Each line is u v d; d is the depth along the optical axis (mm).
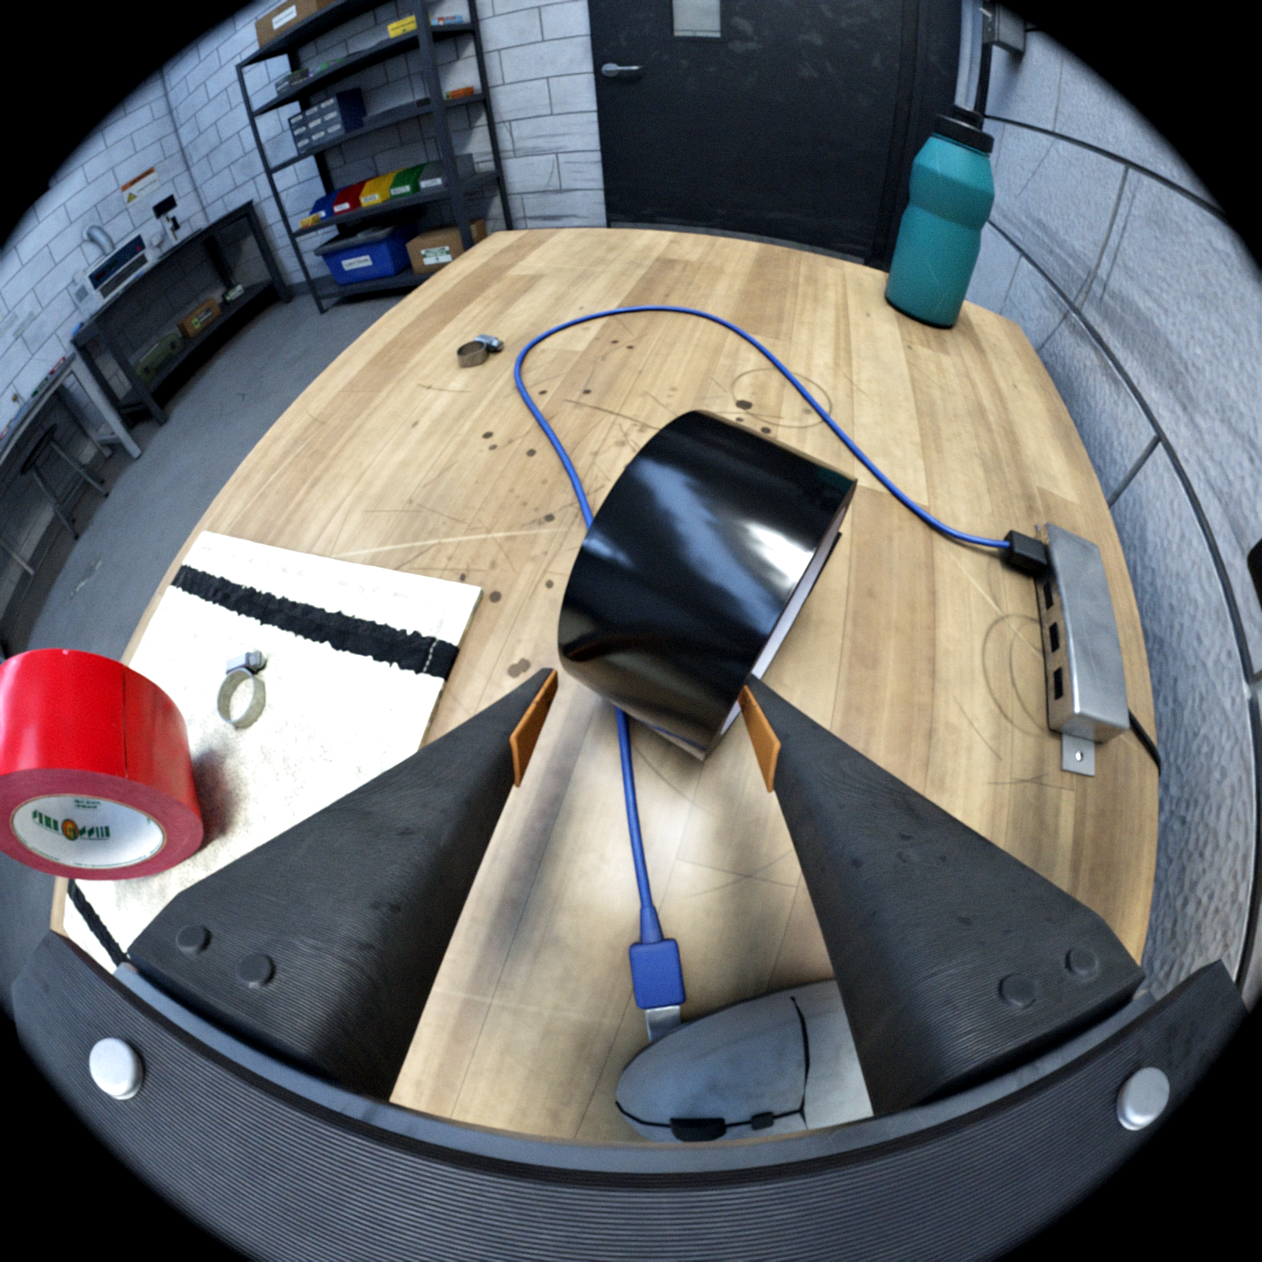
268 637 208
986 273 477
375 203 1506
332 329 1906
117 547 1356
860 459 243
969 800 161
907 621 199
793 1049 99
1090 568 182
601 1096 121
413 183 1426
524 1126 114
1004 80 205
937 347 309
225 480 1421
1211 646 140
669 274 362
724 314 322
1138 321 183
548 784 177
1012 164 305
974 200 207
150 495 1480
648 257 385
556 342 310
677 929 150
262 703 189
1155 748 150
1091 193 175
